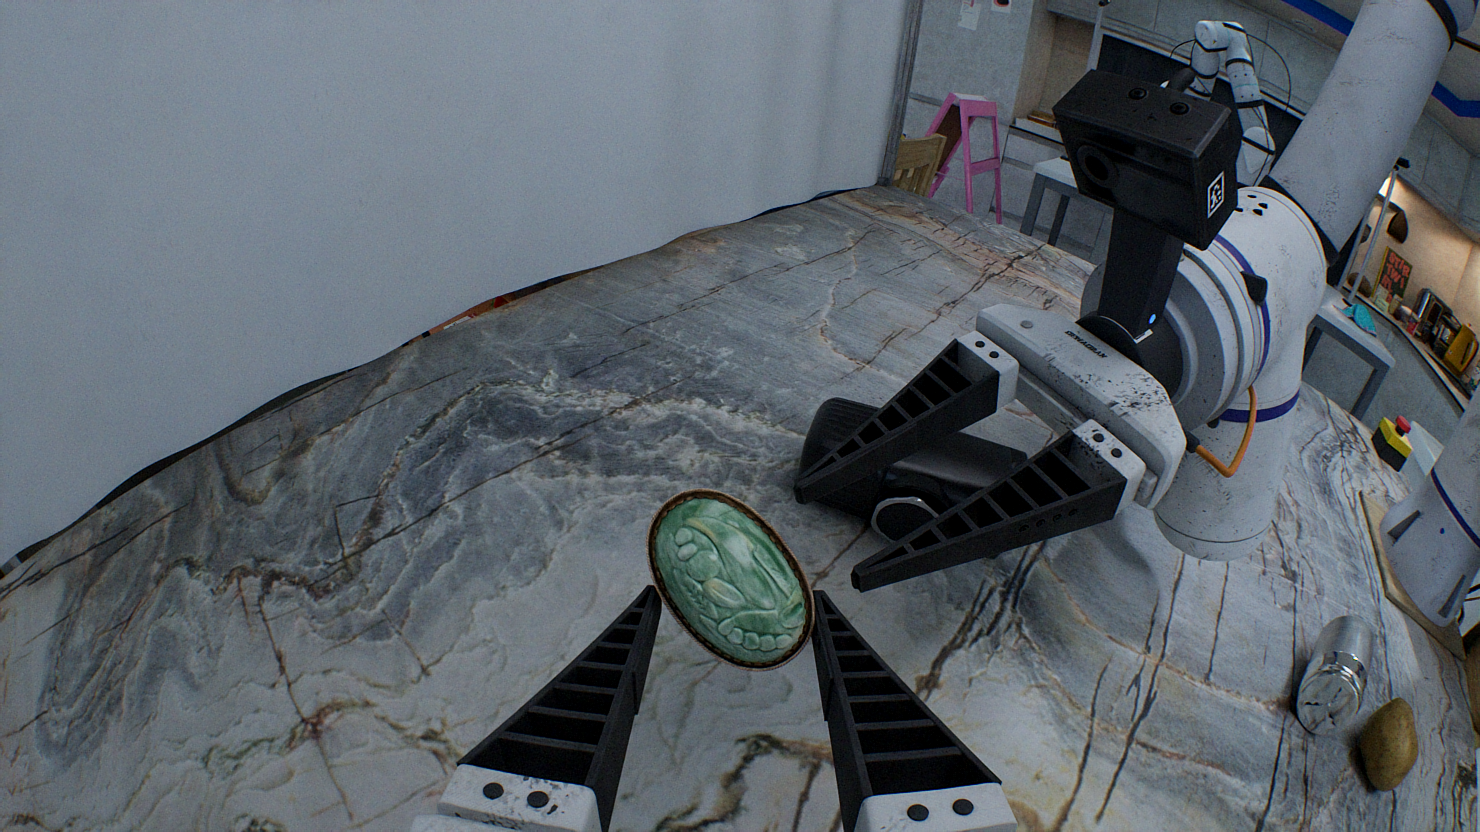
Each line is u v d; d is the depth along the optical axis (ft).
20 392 0.702
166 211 0.963
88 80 0.598
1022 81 7.729
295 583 1.003
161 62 0.761
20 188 0.549
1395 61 0.448
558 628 1.034
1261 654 0.963
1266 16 4.593
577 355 1.784
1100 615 1.107
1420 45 0.358
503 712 0.881
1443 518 0.873
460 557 1.136
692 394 1.666
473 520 1.222
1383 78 0.501
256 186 1.165
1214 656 0.982
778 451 1.498
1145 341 0.651
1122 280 0.644
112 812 0.451
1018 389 0.774
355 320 1.577
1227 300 0.602
